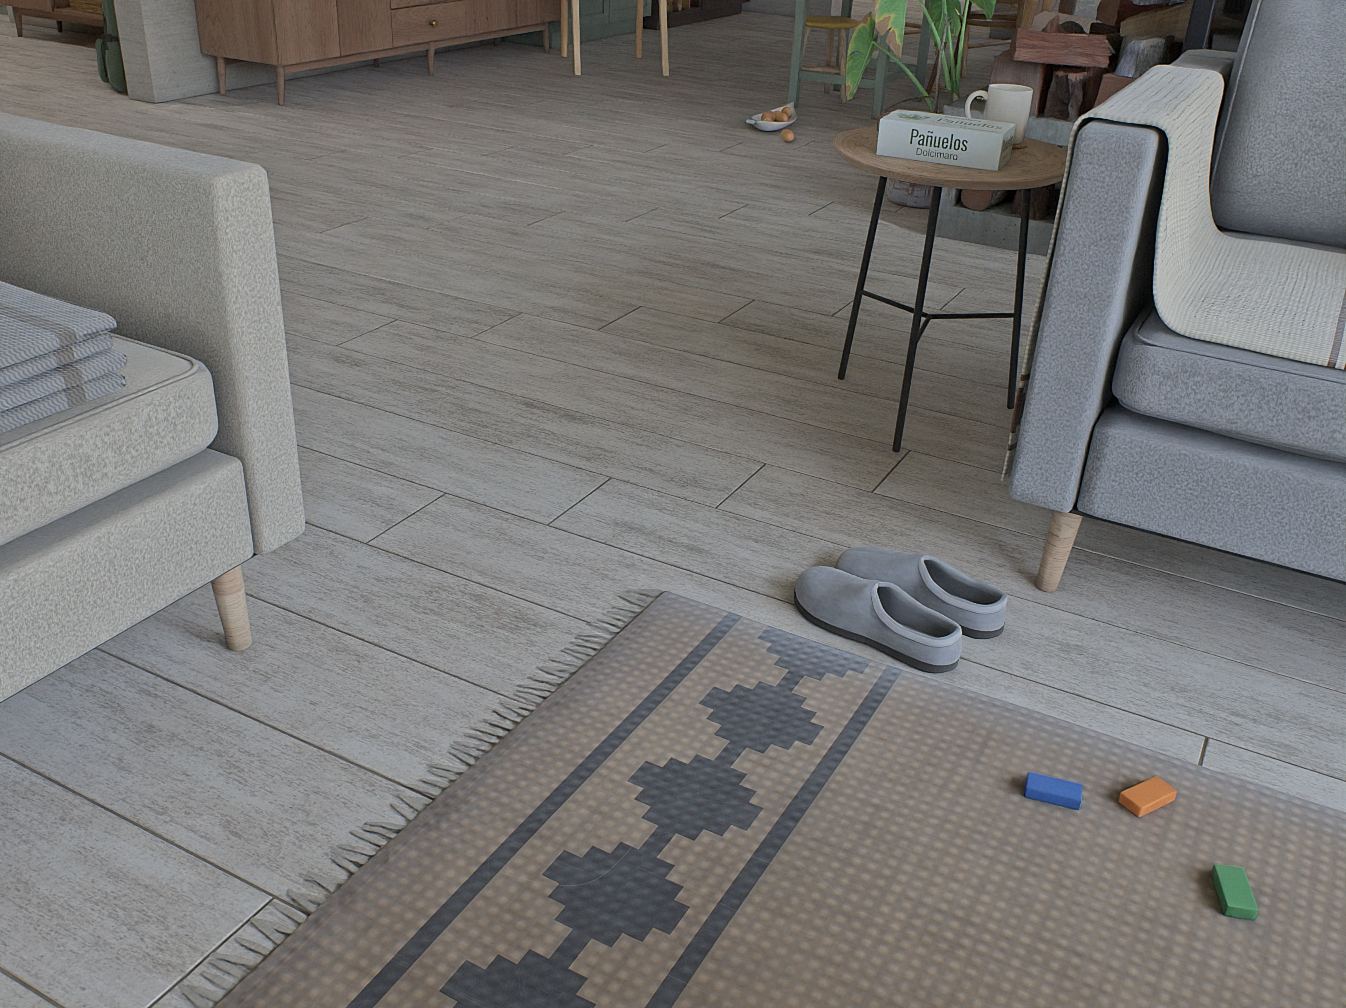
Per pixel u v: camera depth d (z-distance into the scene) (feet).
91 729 5.009
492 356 8.750
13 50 18.936
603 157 14.316
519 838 4.535
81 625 4.435
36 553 4.227
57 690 5.222
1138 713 5.405
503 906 4.245
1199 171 6.401
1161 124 5.076
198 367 4.745
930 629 5.768
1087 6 23.464
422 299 9.741
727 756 4.991
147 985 3.925
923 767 4.981
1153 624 6.039
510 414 7.890
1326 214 6.539
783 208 12.651
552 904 4.263
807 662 5.587
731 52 21.897
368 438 7.493
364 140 14.559
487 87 17.902
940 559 6.034
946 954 4.144
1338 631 6.055
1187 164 5.928
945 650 5.534
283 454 5.102
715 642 5.697
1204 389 5.299
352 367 8.461
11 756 4.849
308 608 5.847
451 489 6.960
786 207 12.691
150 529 4.600
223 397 4.874
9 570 4.137
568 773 4.860
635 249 11.168
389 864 4.393
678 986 3.982
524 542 6.477
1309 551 5.349
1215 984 4.080
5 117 5.139
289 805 4.672
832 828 4.651
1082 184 5.190
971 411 8.251
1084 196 5.205
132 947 4.054
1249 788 4.954
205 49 16.225
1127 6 11.821
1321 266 6.266
